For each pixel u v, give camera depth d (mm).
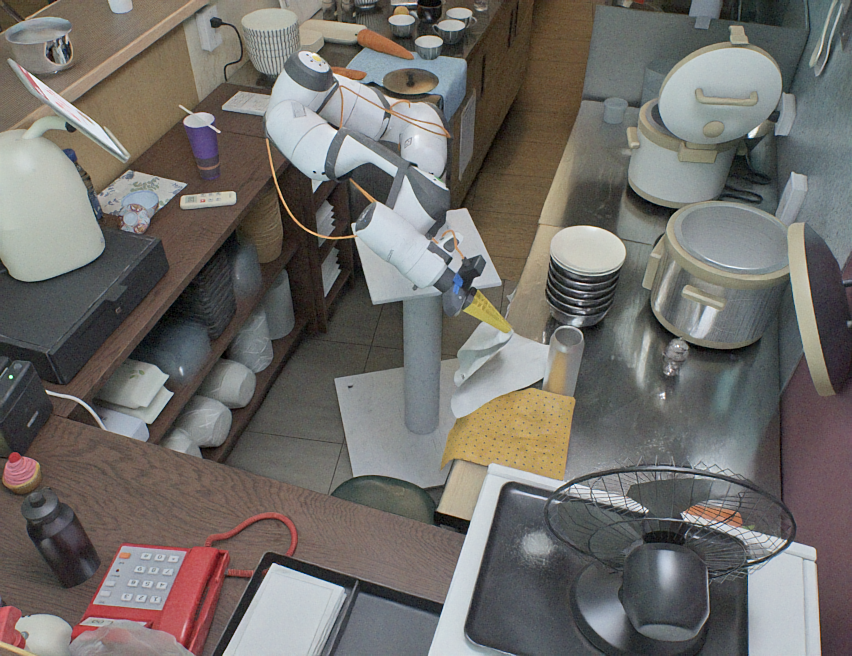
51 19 1998
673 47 2355
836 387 1163
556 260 1626
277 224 2421
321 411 2612
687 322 1654
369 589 1273
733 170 2226
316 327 2851
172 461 1481
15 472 1398
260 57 2556
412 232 1444
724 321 1611
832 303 1115
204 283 2080
